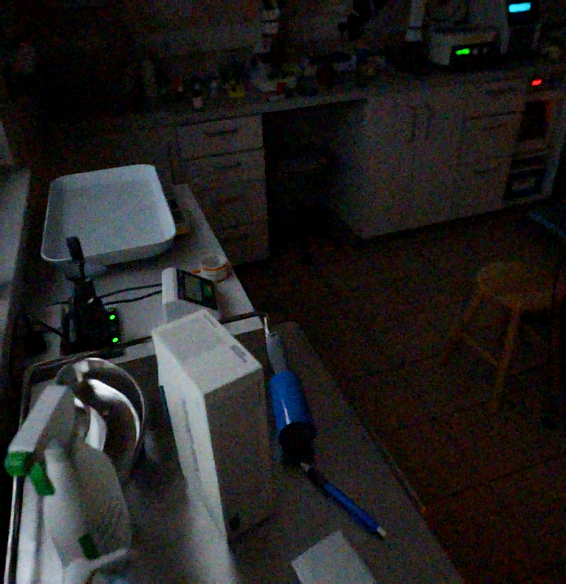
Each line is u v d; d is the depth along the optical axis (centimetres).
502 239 305.9
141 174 160.2
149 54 258.4
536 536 155.4
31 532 63.3
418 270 282.2
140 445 71.3
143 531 62.7
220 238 264.3
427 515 162.8
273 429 74.8
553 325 189.5
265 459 57.6
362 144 269.0
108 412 79.1
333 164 309.5
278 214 307.2
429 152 278.3
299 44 286.5
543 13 315.1
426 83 255.3
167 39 260.2
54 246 124.1
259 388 51.9
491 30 268.8
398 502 64.2
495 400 192.4
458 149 283.3
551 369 213.9
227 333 55.2
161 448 73.0
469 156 288.0
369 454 70.4
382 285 271.7
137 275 123.3
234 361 51.5
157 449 72.9
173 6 257.6
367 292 267.0
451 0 283.0
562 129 304.9
